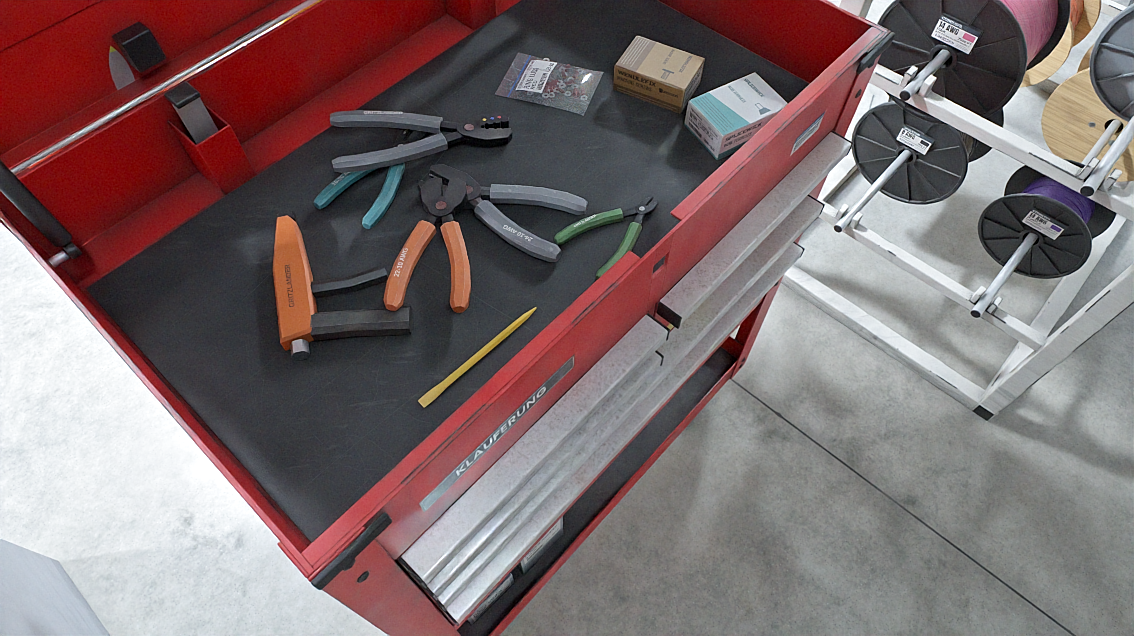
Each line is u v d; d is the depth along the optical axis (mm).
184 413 646
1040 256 1542
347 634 1403
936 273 1484
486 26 1007
